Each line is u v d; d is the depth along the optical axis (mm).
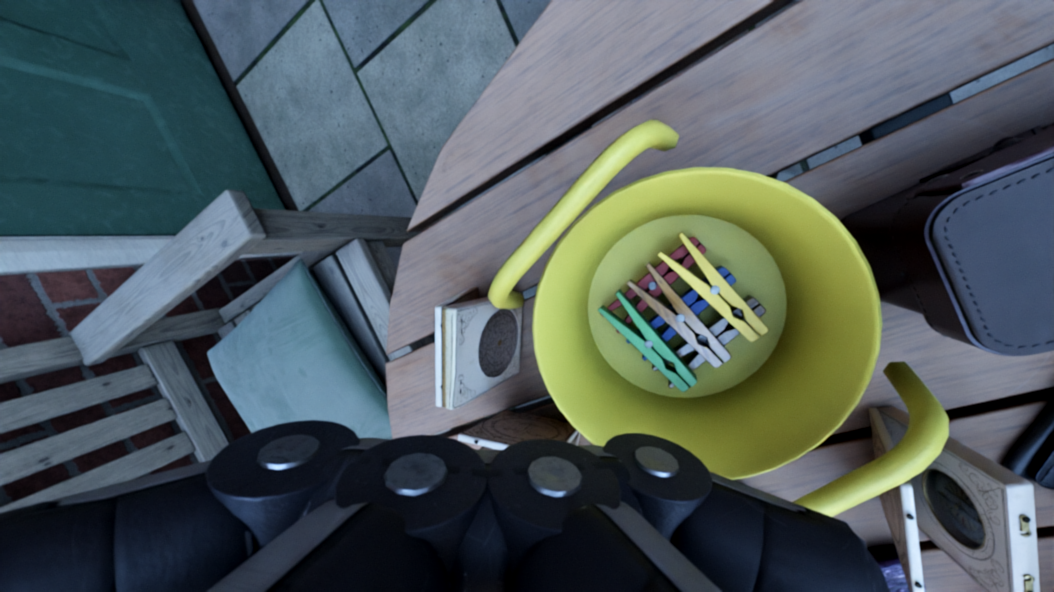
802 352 197
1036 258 115
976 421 203
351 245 661
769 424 192
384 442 51
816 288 183
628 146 134
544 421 272
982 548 162
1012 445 201
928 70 178
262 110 1182
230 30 1151
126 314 585
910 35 178
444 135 1015
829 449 229
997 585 159
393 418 334
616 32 214
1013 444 201
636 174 228
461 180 264
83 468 665
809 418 174
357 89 1064
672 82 211
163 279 537
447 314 204
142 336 725
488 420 258
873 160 192
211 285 950
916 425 132
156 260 533
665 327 239
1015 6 165
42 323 685
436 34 961
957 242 121
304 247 598
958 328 131
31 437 629
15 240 693
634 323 245
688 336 216
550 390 200
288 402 660
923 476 189
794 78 194
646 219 220
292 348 634
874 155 192
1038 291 116
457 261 279
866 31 182
